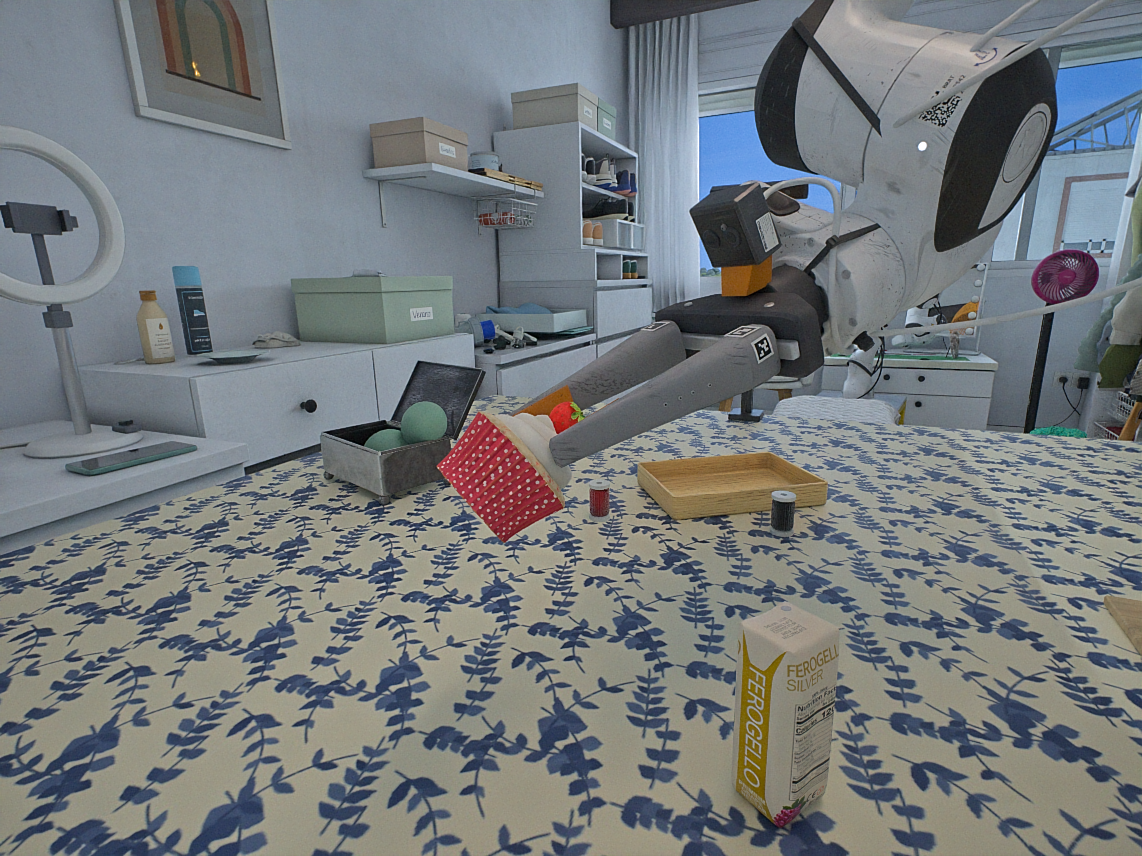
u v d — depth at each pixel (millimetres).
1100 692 408
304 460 972
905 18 3388
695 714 392
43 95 1195
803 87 401
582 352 2472
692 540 649
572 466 912
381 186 2033
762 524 687
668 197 4034
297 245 1752
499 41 2622
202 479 968
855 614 503
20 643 490
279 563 616
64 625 513
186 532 699
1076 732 374
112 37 1294
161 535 692
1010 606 512
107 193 1022
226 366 1219
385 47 2011
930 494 770
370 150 1983
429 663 450
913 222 387
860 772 346
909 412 3326
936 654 450
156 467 895
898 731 376
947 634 474
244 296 1612
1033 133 352
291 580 580
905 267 392
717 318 377
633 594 541
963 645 460
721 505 708
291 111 1701
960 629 481
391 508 758
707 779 342
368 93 1957
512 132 2564
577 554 621
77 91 1244
